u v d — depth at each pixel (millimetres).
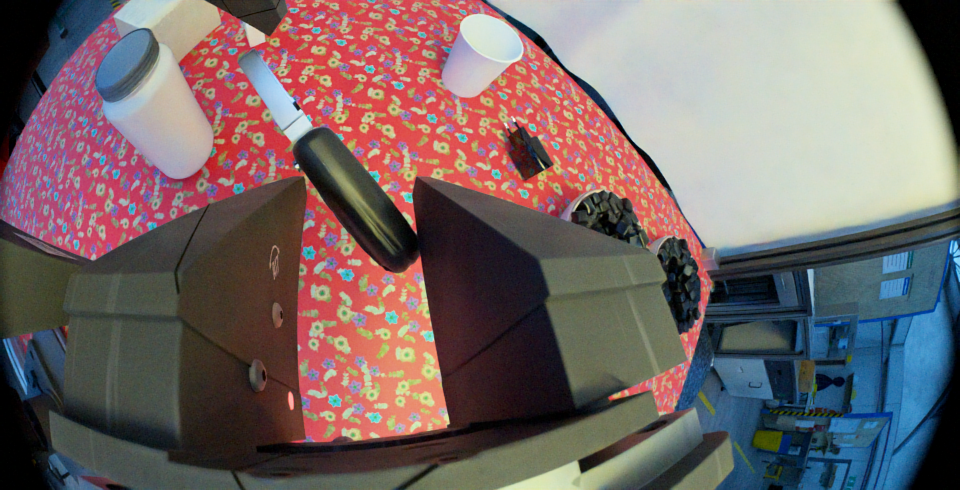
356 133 307
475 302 60
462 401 73
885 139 130
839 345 2943
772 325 1324
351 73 311
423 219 104
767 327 1351
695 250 577
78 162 129
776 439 2171
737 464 2237
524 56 433
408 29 351
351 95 309
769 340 1289
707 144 435
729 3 222
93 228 149
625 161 498
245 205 53
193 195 222
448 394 85
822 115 227
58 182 106
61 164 107
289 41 278
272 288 60
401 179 324
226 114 242
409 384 298
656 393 465
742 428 2249
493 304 53
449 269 76
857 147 191
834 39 124
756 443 2422
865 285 891
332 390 264
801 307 830
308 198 279
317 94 291
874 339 2235
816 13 122
